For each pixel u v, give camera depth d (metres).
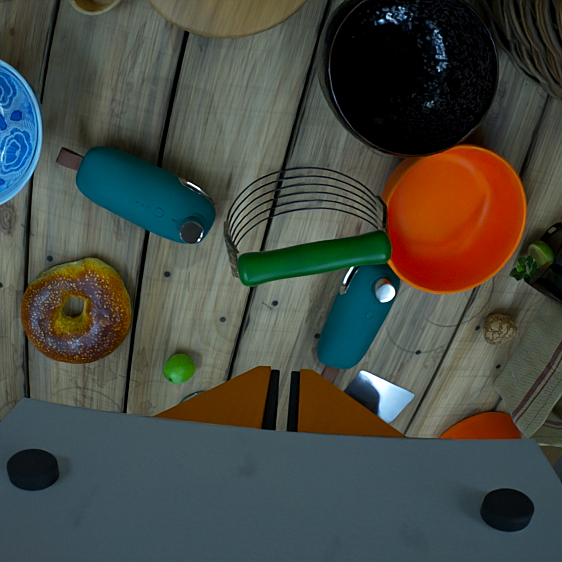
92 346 0.435
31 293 0.412
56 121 0.370
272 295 0.463
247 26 0.266
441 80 0.365
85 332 0.432
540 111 0.404
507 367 0.530
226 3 0.258
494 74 0.311
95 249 0.425
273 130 0.395
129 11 0.338
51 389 0.490
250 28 0.267
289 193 0.420
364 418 0.097
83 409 0.066
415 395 0.539
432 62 0.362
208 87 0.373
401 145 0.351
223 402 0.100
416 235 0.439
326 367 0.479
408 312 0.487
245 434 0.064
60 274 0.411
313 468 0.058
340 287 0.450
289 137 0.399
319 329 0.486
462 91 0.353
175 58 0.360
